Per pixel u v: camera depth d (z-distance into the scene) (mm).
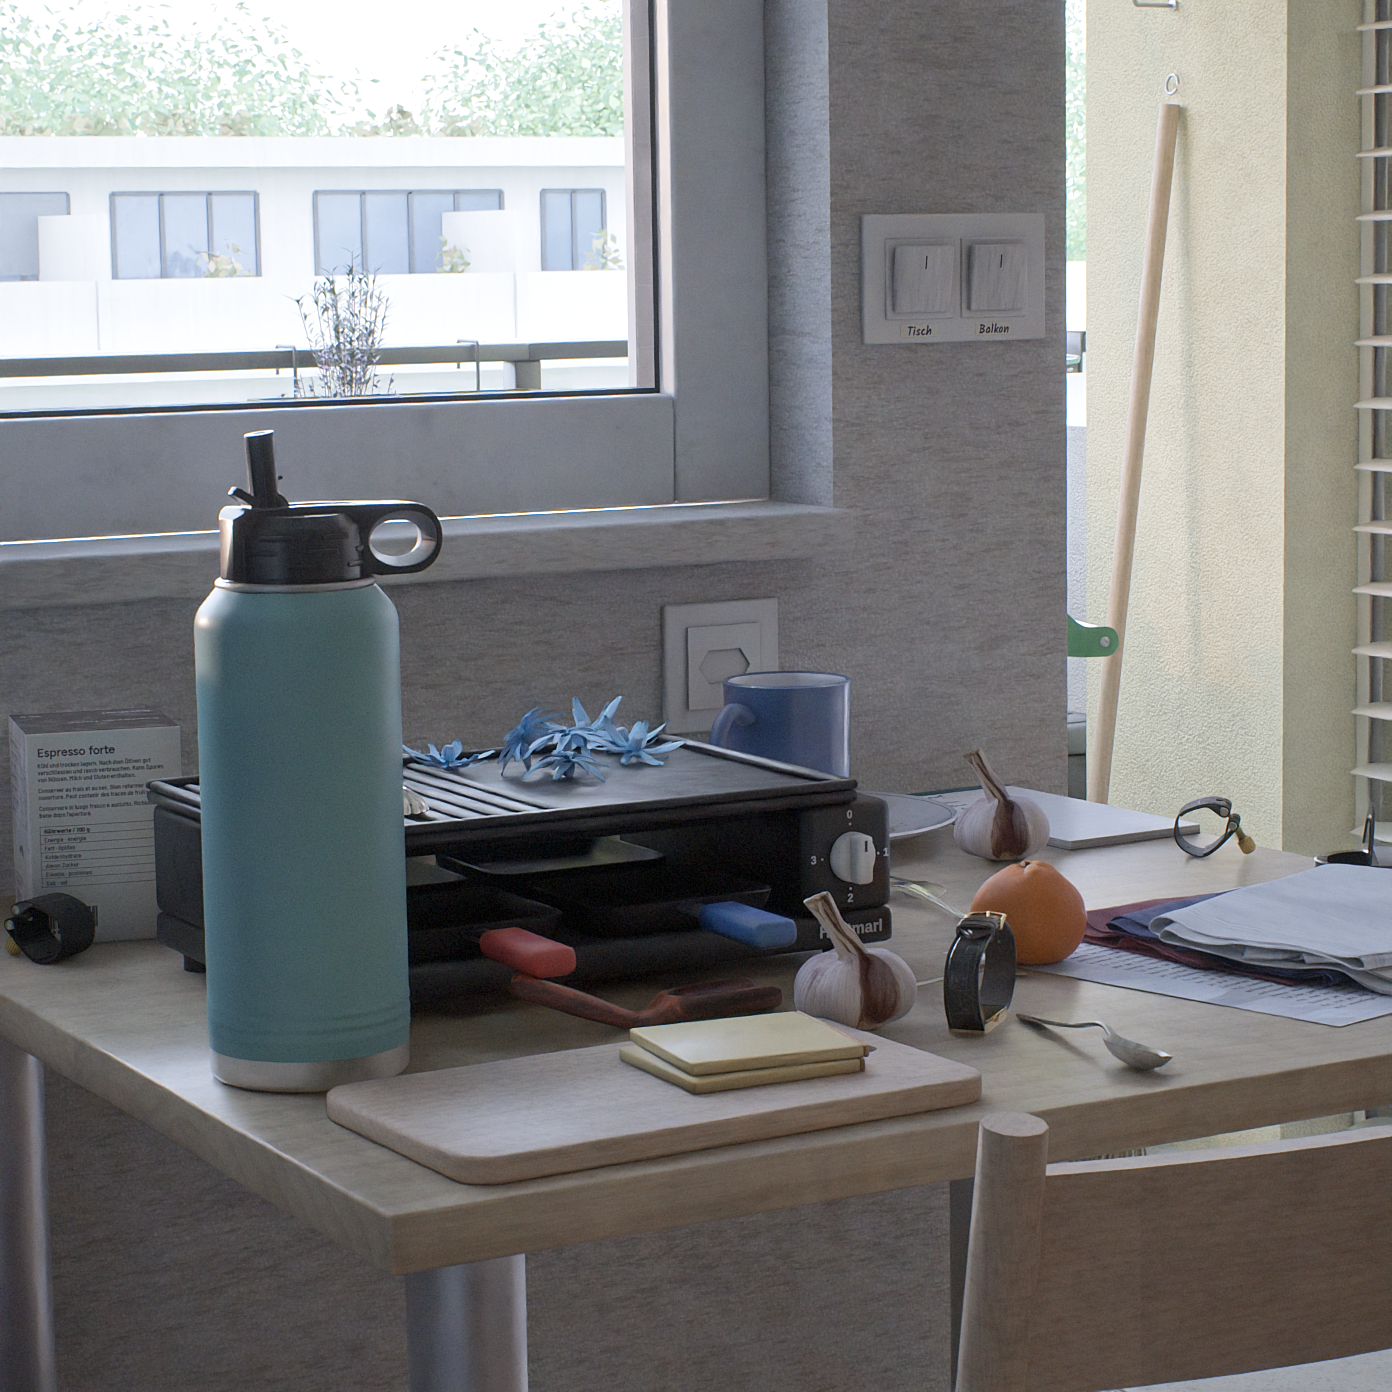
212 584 2072
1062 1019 1676
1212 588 4164
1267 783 4099
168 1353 2143
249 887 1541
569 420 2300
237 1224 2157
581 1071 1535
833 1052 1520
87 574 2034
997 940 1699
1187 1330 1234
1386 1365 3472
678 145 2318
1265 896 1838
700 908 1720
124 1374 2131
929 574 2356
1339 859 2023
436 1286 1418
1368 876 1885
